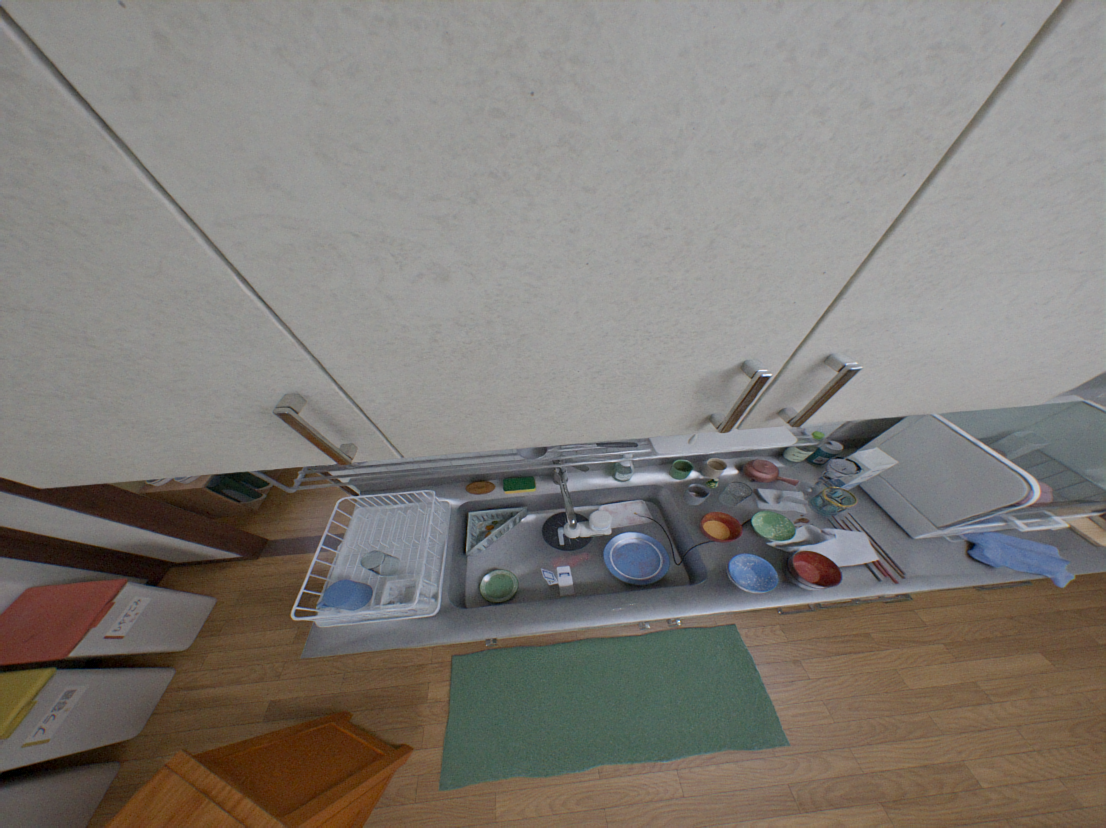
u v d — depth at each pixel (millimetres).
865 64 168
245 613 1577
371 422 385
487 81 161
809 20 154
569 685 1332
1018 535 981
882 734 1206
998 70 175
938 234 249
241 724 1281
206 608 1568
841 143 195
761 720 1237
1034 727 1208
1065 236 261
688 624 1486
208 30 141
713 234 234
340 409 354
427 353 300
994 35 164
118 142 170
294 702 1325
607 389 367
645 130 182
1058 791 1094
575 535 869
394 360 304
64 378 286
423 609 878
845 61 167
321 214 201
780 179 208
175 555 1621
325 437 359
